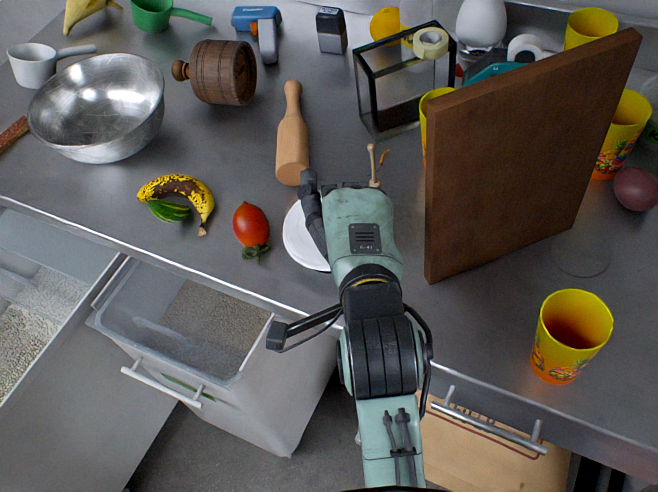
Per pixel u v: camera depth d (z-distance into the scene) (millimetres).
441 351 794
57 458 1214
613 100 667
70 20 1267
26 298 1381
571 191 793
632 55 617
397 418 501
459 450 1189
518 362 774
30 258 1212
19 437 1092
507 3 1066
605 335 671
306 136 992
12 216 1282
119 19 1308
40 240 1236
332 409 1686
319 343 1408
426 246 785
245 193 986
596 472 1523
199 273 906
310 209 675
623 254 849
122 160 1059
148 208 989
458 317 819
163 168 1037
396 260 616
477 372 772
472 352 788
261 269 897
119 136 953
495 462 1161
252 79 1117
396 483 504
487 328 806
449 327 812
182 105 1126
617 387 743
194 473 1624
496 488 1169
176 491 1602
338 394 1709
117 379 1319
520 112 620
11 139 1107
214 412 1355
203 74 1028
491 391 766
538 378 760
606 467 1375
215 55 1021
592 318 704
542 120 645
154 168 1039
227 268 904
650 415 720
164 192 972
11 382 1317
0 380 1323
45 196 1028
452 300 835
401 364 498
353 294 563
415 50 903
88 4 1256
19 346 1362
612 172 910
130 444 1458
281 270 892
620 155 874
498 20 975
